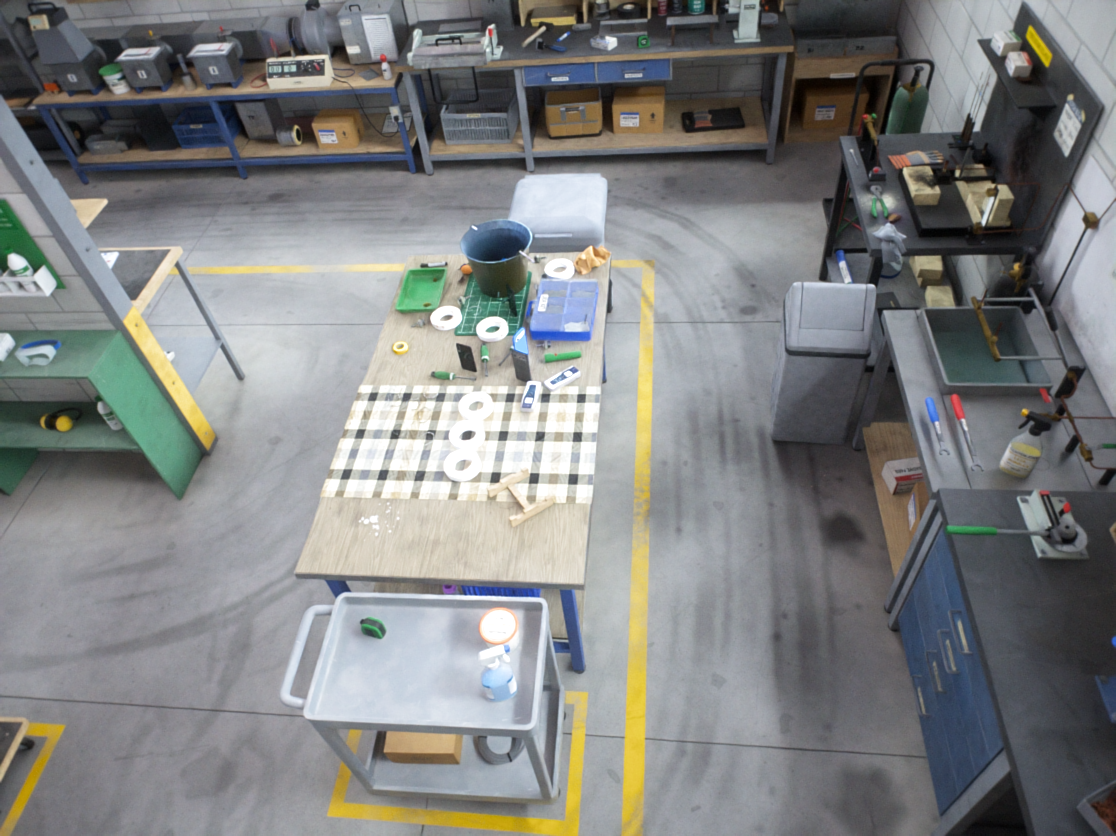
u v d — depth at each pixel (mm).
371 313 4896
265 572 3683
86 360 3433
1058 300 3185
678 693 3115
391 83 5454
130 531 3923
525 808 2884
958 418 2766
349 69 5661
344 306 4969
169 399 3893
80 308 3488
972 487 2625
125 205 6066
